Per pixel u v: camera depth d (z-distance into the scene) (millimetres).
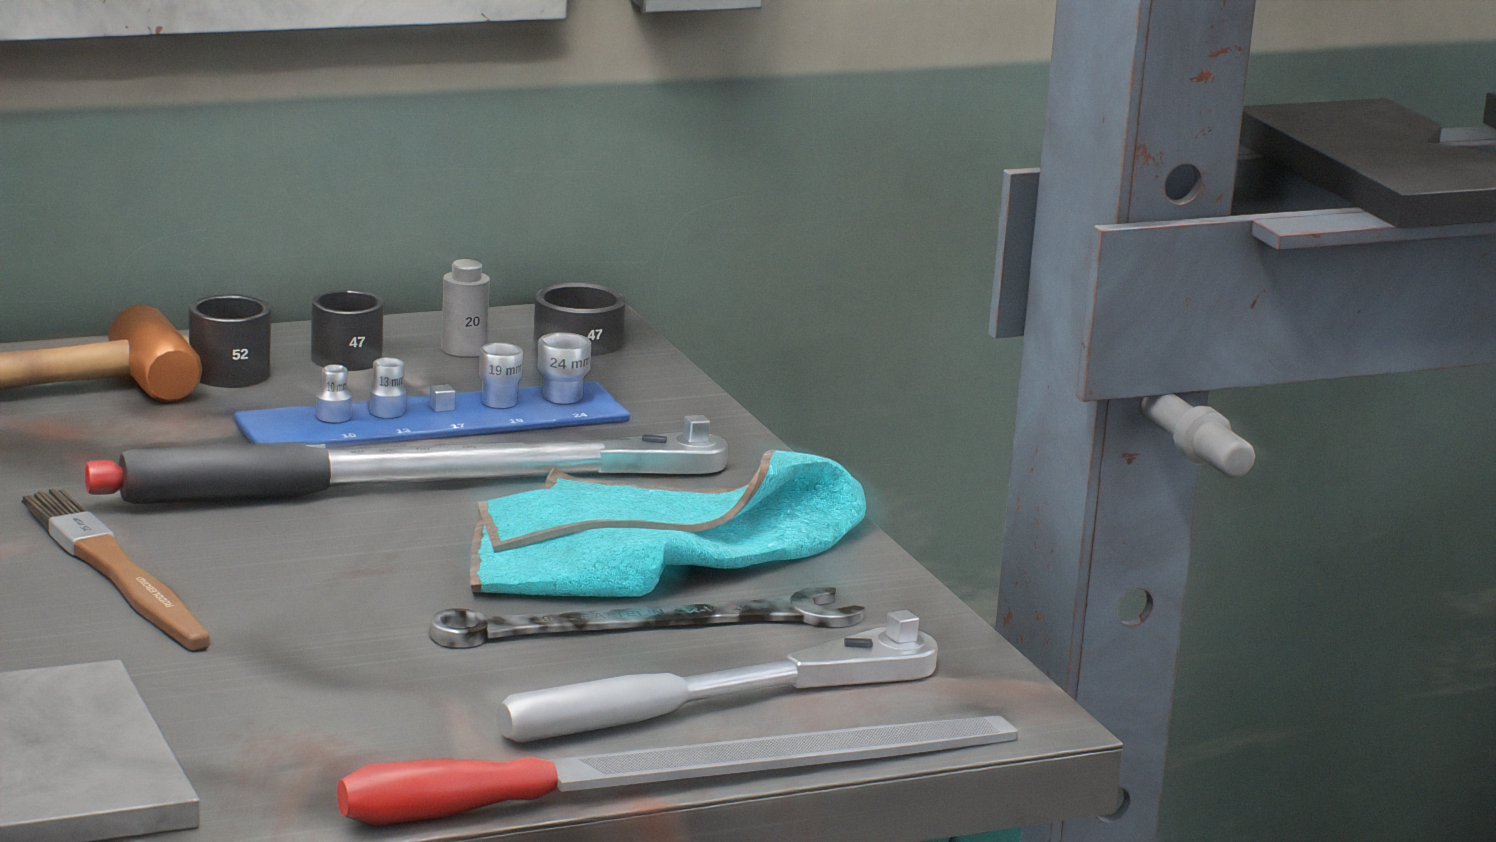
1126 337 2039
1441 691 2771
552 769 1607
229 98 2180
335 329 2145
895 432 2472
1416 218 2048
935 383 2471
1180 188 2159
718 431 2096
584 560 1841
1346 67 2516
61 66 2129
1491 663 2782
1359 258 2087
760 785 1645
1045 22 2401
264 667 1734
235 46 2169
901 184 2400
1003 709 1744
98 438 2019
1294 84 2503
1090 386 2041
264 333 2116
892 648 1768
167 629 1760
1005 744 1705
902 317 2440
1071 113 2063
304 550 1880
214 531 1897
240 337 2103
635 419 2107
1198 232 2033
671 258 2348
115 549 1839
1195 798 2707
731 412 2129
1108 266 2016
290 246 2233
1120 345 2039
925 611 1855
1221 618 2653
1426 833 2820
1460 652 2764
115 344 2090
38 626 1764
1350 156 2111
